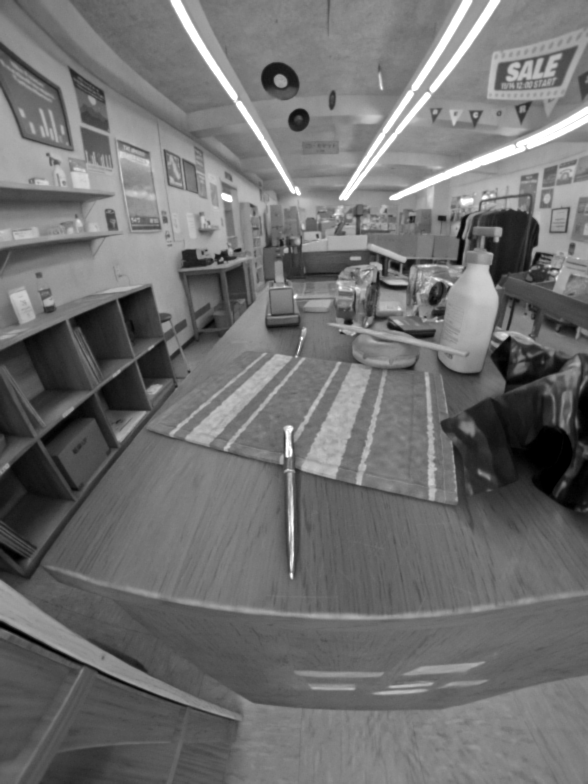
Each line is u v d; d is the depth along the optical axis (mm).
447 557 161
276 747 514
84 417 1427
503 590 135
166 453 266
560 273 1459
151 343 1900
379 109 2550
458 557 160
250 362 436
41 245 1242
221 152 3975
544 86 1385
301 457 248
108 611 821
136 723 226
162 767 264
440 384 347
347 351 466
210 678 661
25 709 136
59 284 1443
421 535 177
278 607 144
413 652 206
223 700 608
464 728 514
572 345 2724
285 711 583
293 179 7171
